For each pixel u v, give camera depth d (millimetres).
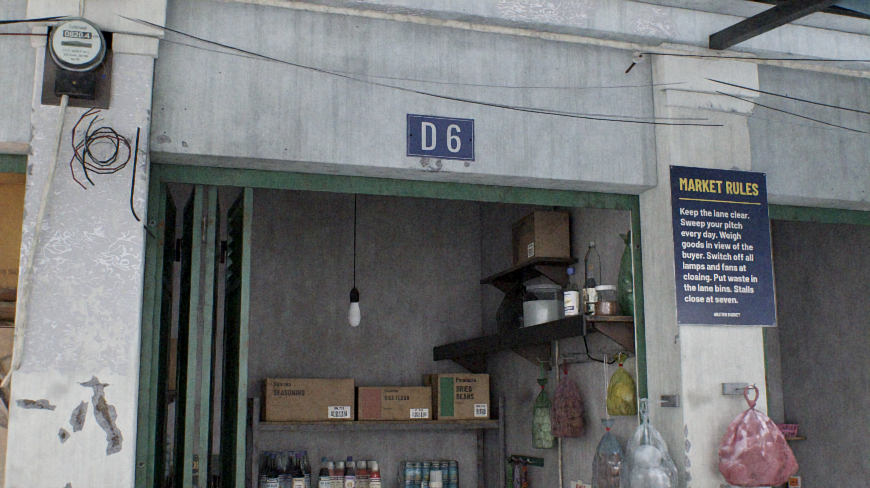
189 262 3144
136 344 2572
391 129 3004
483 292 5376
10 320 4119
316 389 4691
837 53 3392
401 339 5233
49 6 2625
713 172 3206
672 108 3210
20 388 2463
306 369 5051
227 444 3117
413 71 3062
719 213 3184
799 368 5741
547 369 4349
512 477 4786
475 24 2951
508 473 4717
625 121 3090
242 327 2937
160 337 2983
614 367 3732
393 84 3033
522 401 4699
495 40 3169
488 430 5183
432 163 3024
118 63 2689
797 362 5763
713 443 3031
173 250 3294
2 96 2673
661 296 3200
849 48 3414
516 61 3178
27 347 2486
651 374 3242
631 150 3248
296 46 2960
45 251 2542
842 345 5372
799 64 3297
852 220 3650
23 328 2473
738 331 3132
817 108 3520
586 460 3942
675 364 3089
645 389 3259
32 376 2477
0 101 2669
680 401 3047
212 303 2924
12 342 4646
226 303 3315
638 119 3279
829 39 3393
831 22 3348
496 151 3098
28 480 2429
